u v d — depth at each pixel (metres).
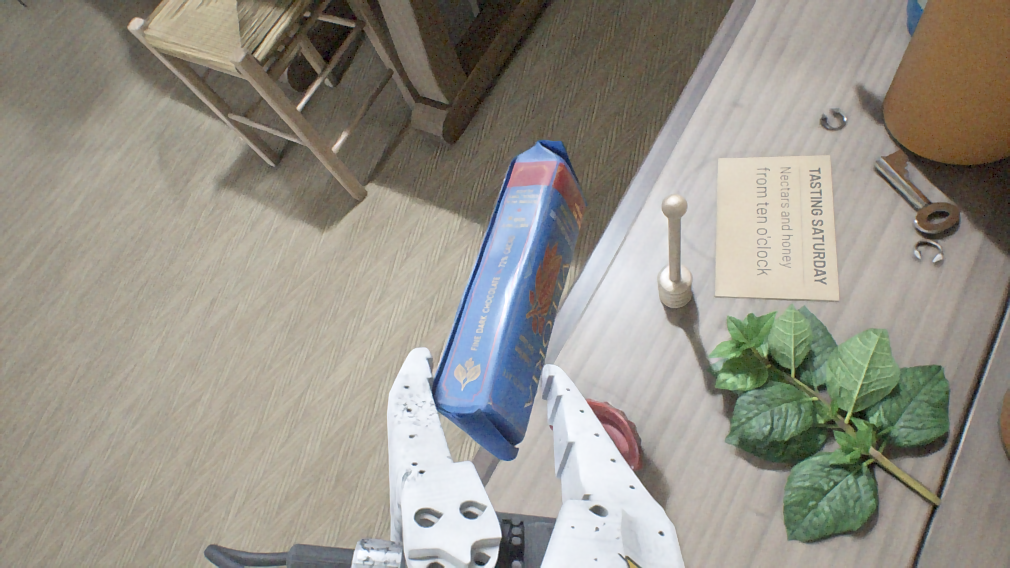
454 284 1.320
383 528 1.135
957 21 0.295
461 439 1.168
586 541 0.127
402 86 1.472
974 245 0.345
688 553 0.317
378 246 1.418
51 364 1.532
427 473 0.138
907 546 0.295
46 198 1.820
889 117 0.377
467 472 0.139
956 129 0.338
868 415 0.317
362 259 1.414
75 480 1.364
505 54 1.521
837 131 0.396
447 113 1.414
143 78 1.951
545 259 0.209
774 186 0.391
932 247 0.350
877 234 0.361
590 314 0.388
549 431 0.363
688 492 0.330
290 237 1.502
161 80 1.921
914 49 0.336
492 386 0.183
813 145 0.397
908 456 0.310
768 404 0.317
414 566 0.119
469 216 1.386
